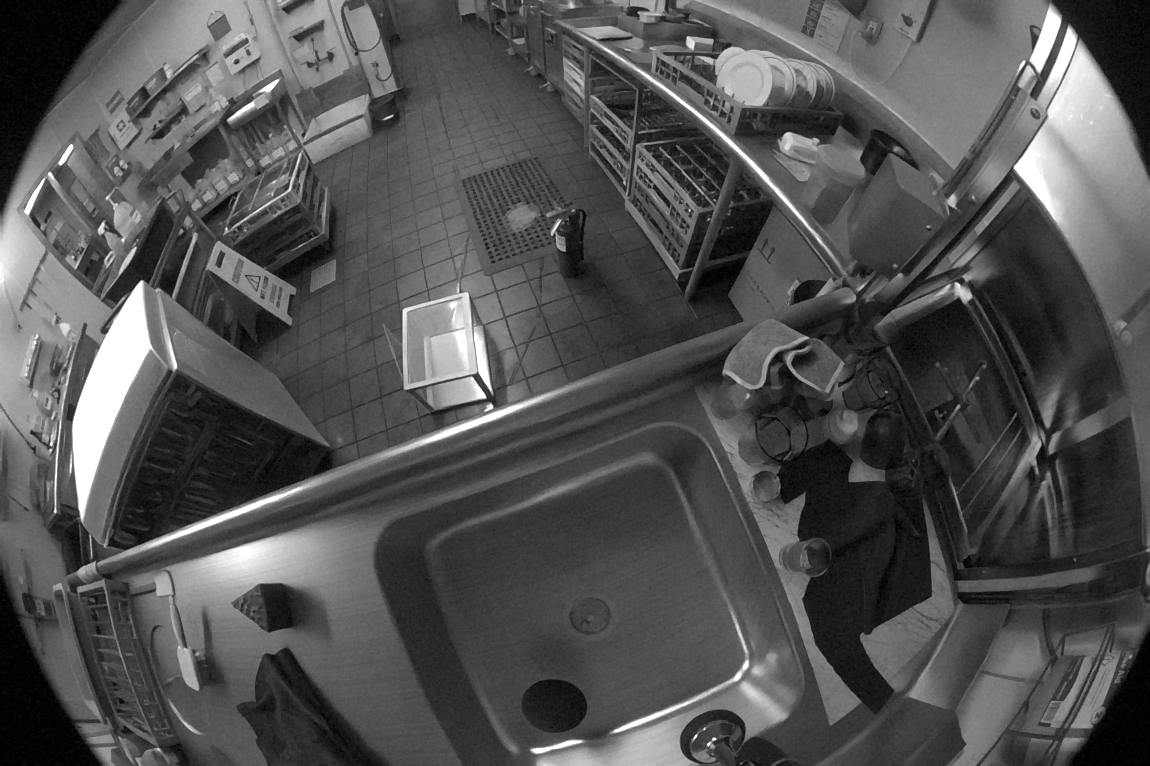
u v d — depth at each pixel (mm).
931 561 458
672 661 611
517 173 2018
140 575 398
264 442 1030
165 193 1711
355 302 1692
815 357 490
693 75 864
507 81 2609
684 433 584
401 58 3232
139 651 291
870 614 417
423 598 582
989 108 390
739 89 850
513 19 2300
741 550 542
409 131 2319
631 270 1735
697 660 609
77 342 665
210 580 437
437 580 659
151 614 366
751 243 1658
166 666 321
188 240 1138
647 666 609
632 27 1208
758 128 875
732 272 1741
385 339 1608
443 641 566
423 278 1732
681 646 623
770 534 499
